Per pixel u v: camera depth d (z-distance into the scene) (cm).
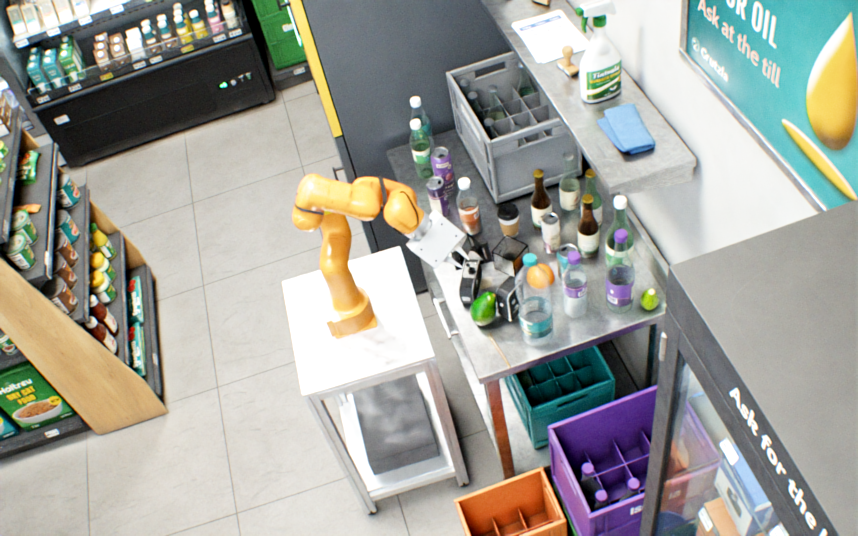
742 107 154.3
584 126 194.9
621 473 242.7
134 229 414.7
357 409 292.4
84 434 335.9
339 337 238.9
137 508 308.8
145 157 452.9
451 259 216.4
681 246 212.0
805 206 144.8
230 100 452.5
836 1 114.4
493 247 249.7
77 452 330.5
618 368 294.0
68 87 416.7
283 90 470.8
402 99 277.6
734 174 168.9
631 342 287.1
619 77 196.8
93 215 348.4
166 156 449.8
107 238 341.8
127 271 375.1
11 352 293.9
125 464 322.9
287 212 402.6
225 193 420.2
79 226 318.5
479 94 276.6
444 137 286.8
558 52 215.3
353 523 290.7
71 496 316.9
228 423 327.8
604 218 249.7
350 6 247.1
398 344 234.3
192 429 328.7
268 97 458.2
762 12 135.5
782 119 141.3
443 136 287.2
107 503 312.3
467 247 244.2
